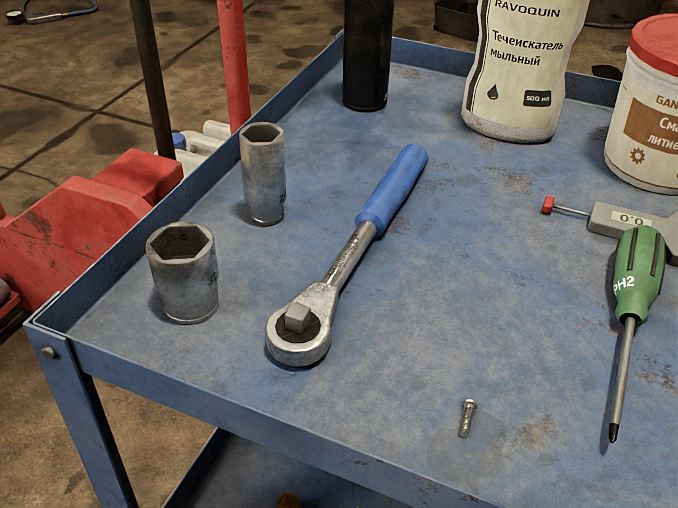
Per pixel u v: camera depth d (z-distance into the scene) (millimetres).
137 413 1370
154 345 439
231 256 506
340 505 698
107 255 463
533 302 476
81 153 2083
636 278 456
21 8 2927
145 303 467
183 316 447
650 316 467
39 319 417
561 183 586
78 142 2129
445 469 375
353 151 618
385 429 394
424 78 730
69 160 2052
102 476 514
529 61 580
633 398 415
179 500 689
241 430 387
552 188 580
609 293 484
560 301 477
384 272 496
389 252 513
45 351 413
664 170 559
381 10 606
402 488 354
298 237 524
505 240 526
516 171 599
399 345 443
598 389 419
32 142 2124
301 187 574
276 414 401
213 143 1566
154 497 1234
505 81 599
